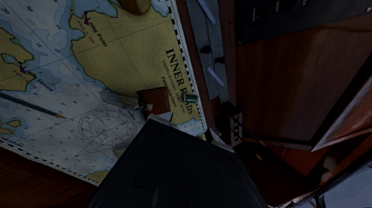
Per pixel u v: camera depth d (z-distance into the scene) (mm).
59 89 212
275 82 292
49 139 256
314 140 353
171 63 250
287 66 258
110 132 295
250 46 262
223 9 225
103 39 193
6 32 158
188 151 87
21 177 1242
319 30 203
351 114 290
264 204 74
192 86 296
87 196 1777
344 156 539
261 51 259
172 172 64
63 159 296
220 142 134
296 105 309
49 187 1441
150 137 81
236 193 72
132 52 216
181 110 330
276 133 404
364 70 211
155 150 73
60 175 321
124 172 53
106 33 191
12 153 248
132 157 61
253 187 84
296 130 362
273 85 299
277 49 245
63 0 158
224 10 226
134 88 254
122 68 226
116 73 227
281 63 259
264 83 305
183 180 63
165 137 89
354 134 361
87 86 223
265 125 400
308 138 364
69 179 340
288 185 812
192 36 234
